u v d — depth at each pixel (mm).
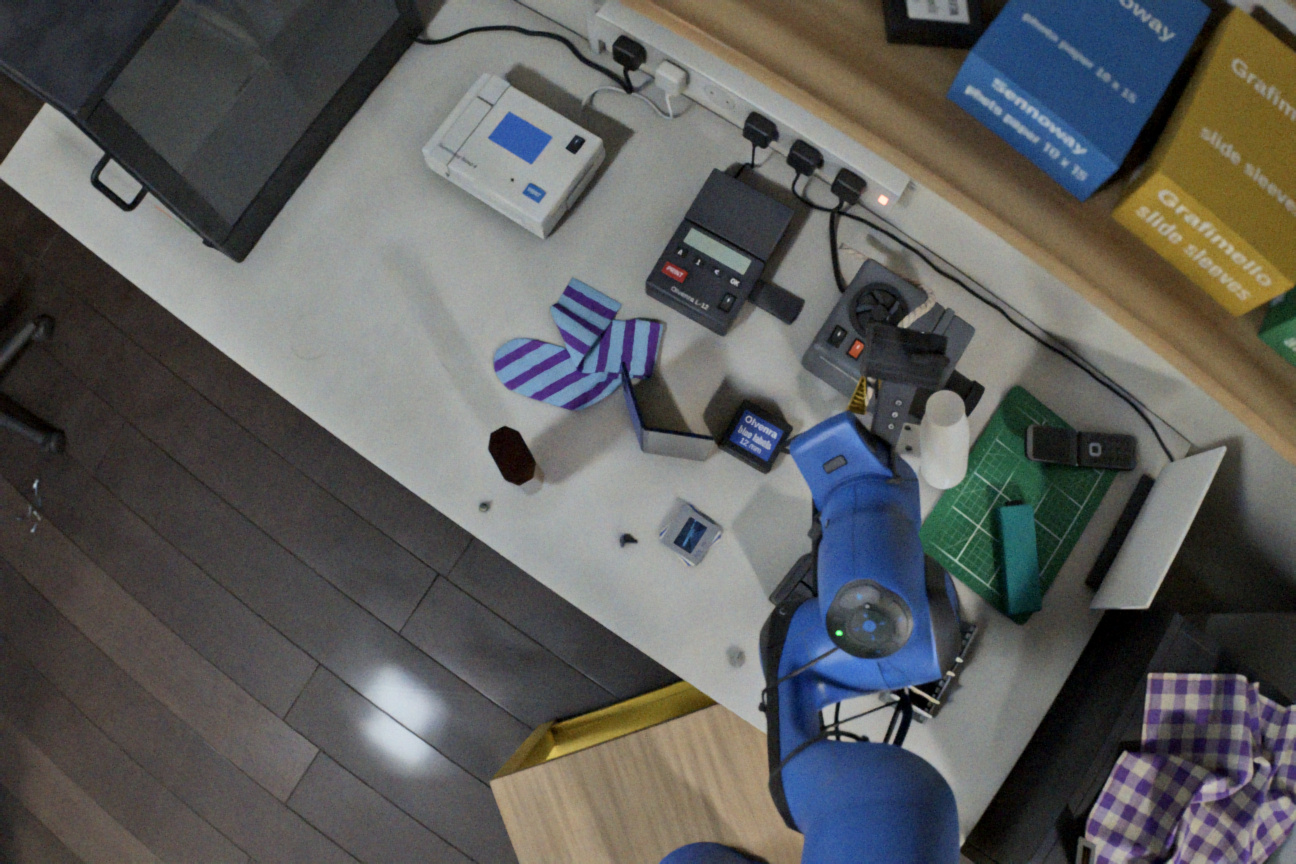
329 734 1957
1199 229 552
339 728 1959
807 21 631
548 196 1219
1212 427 1160
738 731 1285
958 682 1195
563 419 1246
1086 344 1212
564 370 1251
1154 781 1027
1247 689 1026
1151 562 1087
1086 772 1041
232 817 1934
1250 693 1039
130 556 2011
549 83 1309
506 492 1235
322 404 1253
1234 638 1501
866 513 845
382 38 1245
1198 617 1671
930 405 1061
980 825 1216
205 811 1935
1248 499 1249
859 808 658
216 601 1996
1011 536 1195
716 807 1271
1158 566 1062
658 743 1284
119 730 1960
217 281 1278
